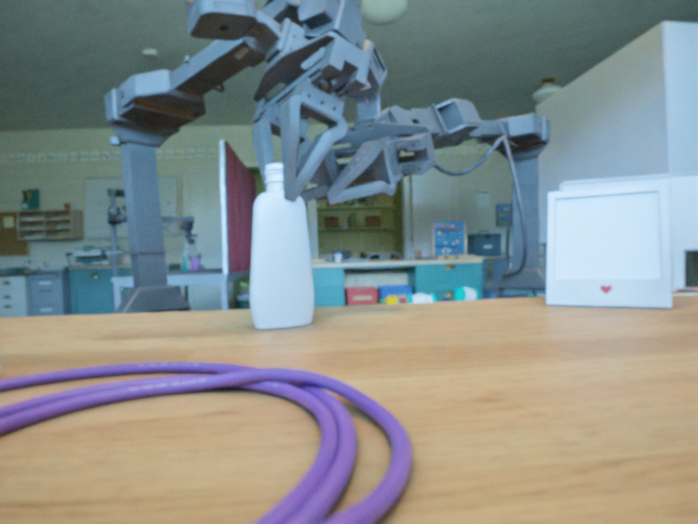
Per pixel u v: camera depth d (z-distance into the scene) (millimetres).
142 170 621
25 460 133
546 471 120
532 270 790
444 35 3654
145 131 625
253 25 368
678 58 1955
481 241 5975
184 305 642
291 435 151
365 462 130
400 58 4085
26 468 128
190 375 210
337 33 384
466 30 3573
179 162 5984
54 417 171
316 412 162
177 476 123
